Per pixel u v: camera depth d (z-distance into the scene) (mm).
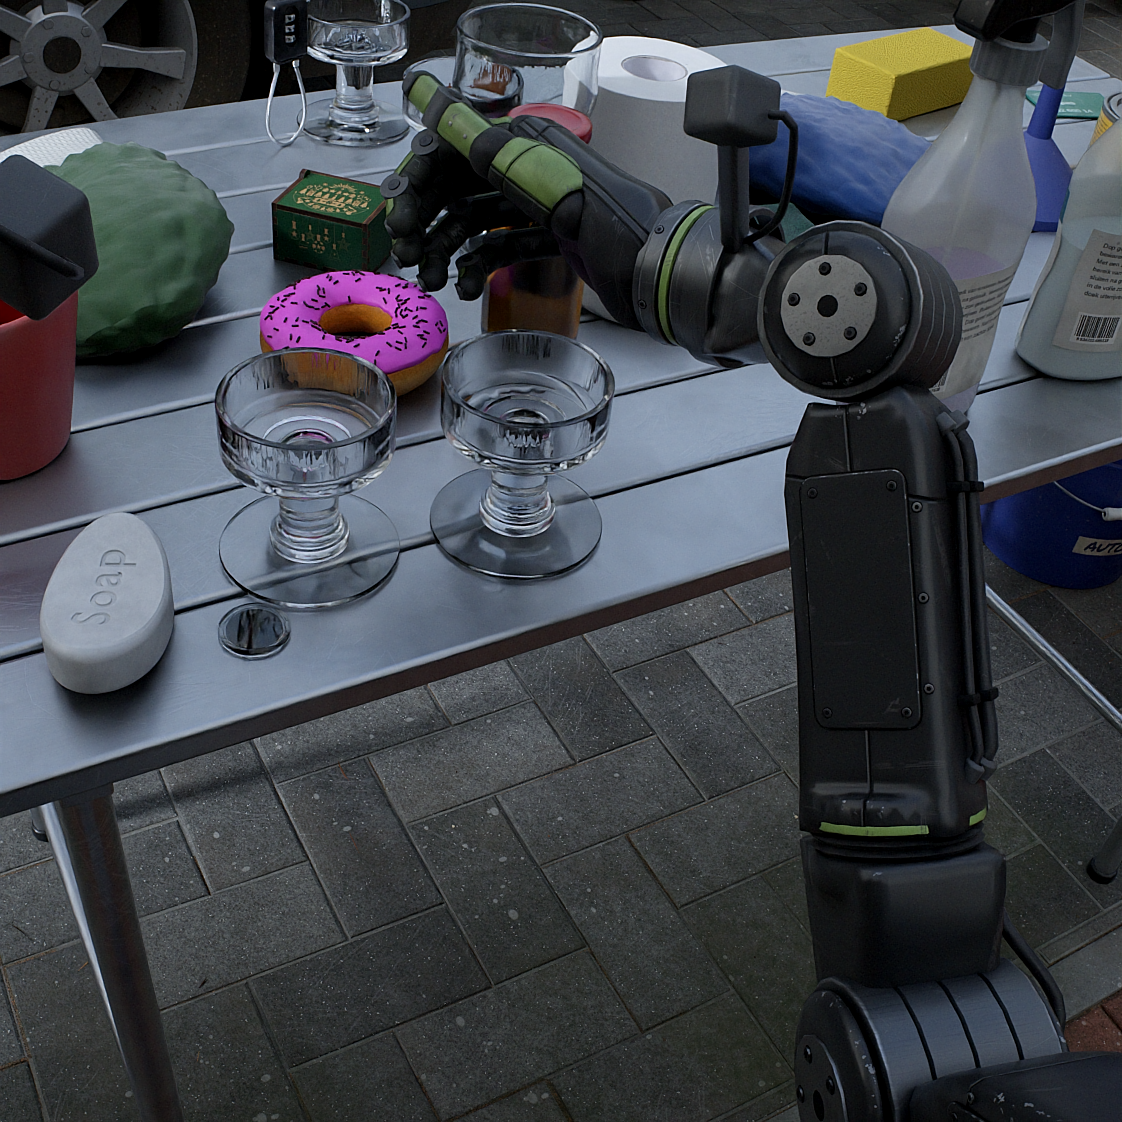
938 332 493
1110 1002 1313
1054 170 970
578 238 554
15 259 277
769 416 755
